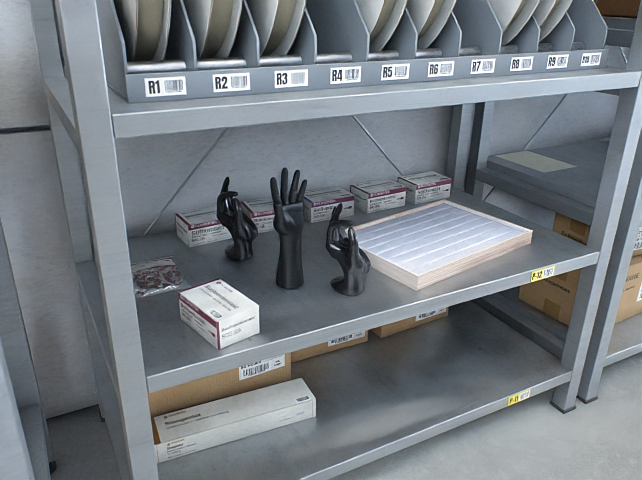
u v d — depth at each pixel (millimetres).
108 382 1292
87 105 634
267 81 778
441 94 857
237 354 855
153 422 1083
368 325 961
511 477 1188
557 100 1719
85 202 1182
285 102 744
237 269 1101
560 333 1479
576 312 1282
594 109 1811
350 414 1177
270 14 775
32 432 1034
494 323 1503
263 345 873
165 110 677
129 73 740
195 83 734
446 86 863
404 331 1462
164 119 680
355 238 952
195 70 739
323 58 860
